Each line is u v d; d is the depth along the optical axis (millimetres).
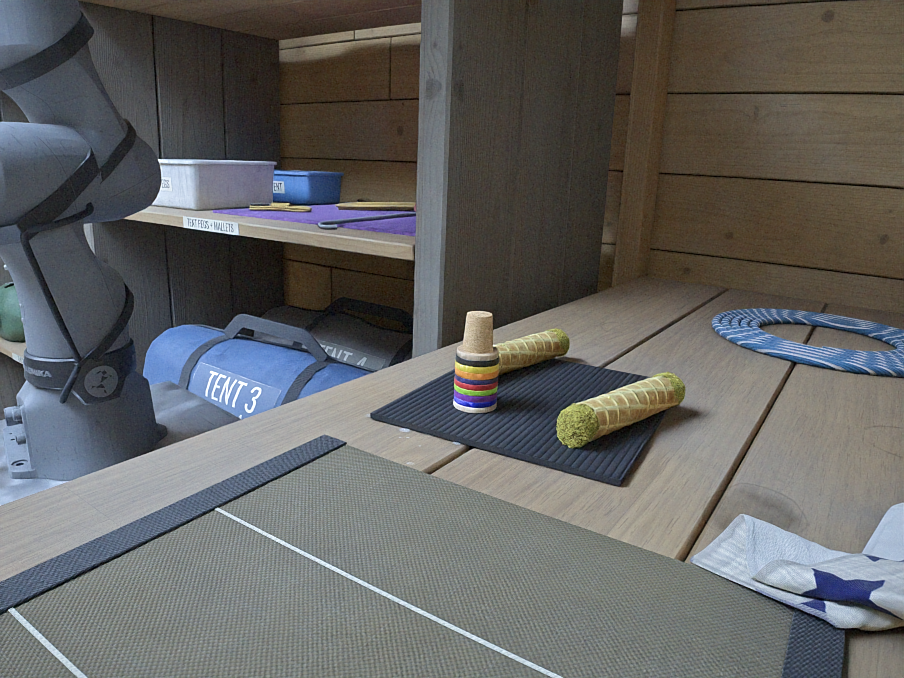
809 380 571
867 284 981
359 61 1483
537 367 561
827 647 234
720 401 509
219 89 1404
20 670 208
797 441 436
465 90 717
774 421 471
